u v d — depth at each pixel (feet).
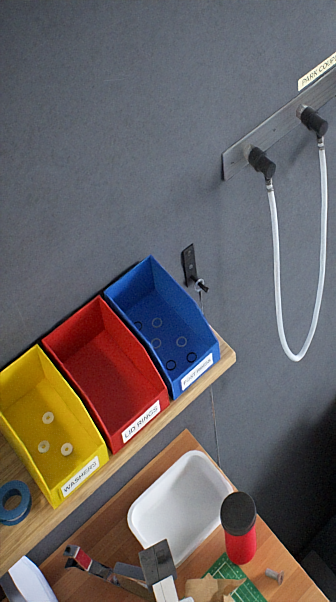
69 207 4.491
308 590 5.518
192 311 4.913
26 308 4.588
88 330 4.953
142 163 4.735
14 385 4.717
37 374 4.809
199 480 5.984
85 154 4.411
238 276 5.887
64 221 4.509
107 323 4.974
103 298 4.991
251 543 5.492
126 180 4.704
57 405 4.761
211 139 5.062
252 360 6.514
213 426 6.525
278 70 5.229
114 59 4.276
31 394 4.810
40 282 4.578
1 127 3.977
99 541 5.767
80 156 4.393
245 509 5.383
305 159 5.852
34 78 3.989
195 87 4.774
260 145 5.402
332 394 7.798
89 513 5.845
